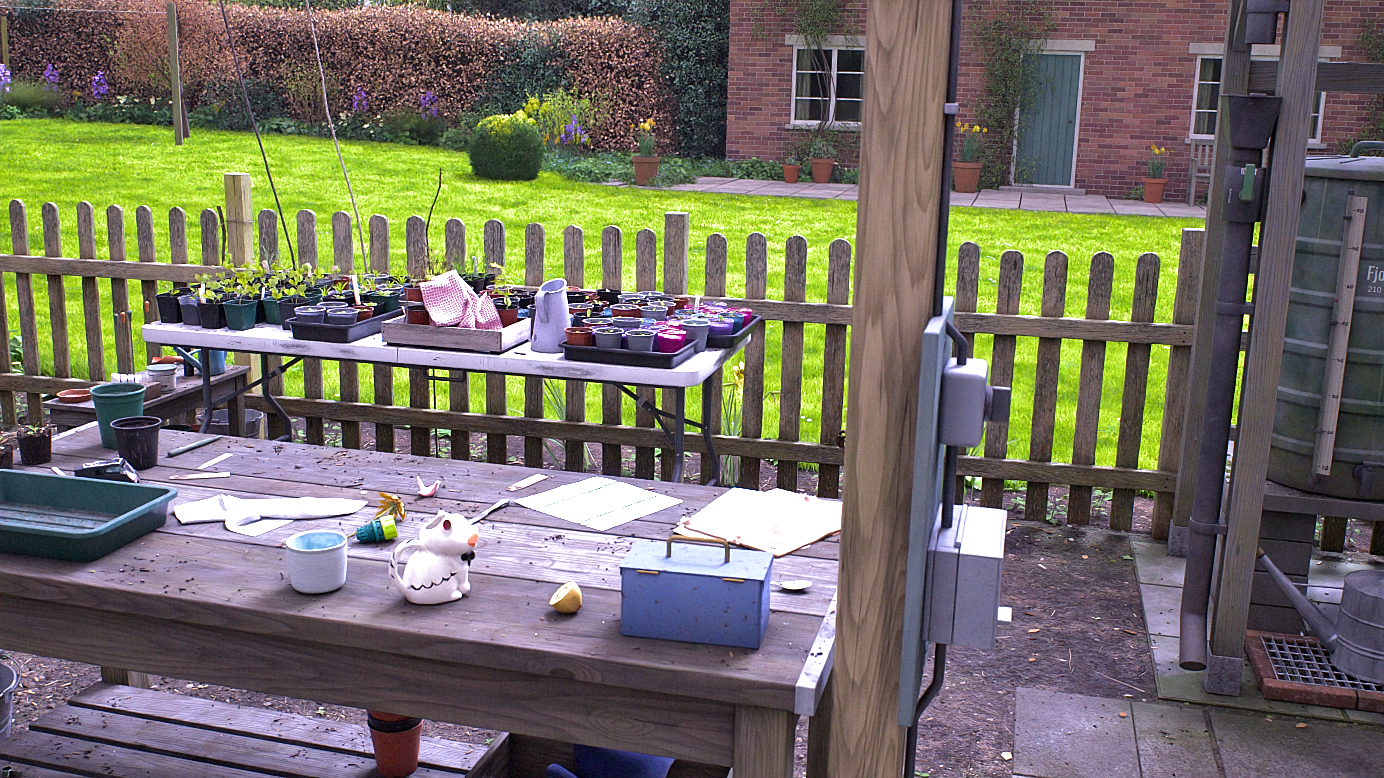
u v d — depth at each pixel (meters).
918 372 1.498
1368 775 2.973
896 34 1.424
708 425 4.204
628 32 21.129
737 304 4.676
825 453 4.721
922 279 1.474
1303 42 2.988
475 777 2.182
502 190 16.422
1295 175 3.053
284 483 2.344
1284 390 3.583
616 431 4.887
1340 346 3.424
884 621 1.574
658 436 4.854
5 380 5.472
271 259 5.103
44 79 23.112
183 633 1.879
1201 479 3.272
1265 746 3.101
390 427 5.144
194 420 5.344
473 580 1.916
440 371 6.727
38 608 1.941
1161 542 4.523
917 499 1.443
